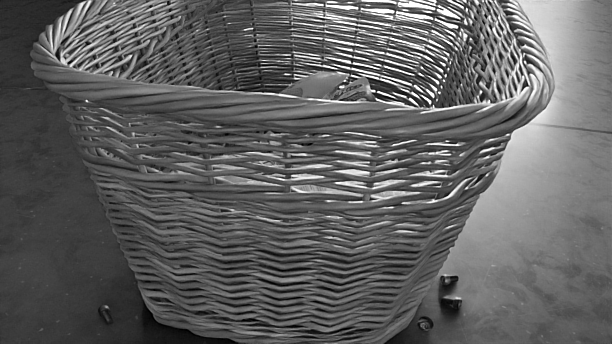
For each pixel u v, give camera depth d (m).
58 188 0.741
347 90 0.765
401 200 0.404
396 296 0.475
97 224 0.679
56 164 0.792
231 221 0.431
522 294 0.602
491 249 0.668
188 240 0.455
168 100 0.362
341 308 0.476
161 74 0.670
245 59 0.868
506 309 0.583
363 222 0.412
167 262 0.473
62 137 0.859
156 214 0.445
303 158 0.385
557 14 1.635
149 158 0.420
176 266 0.481
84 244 0.646
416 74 0.863
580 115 1.008
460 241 0.679
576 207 0.749
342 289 0.456
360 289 0.465
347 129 0.352
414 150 0.380
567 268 0.640
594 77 1.188
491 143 0.403
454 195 0.410
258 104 0.354
